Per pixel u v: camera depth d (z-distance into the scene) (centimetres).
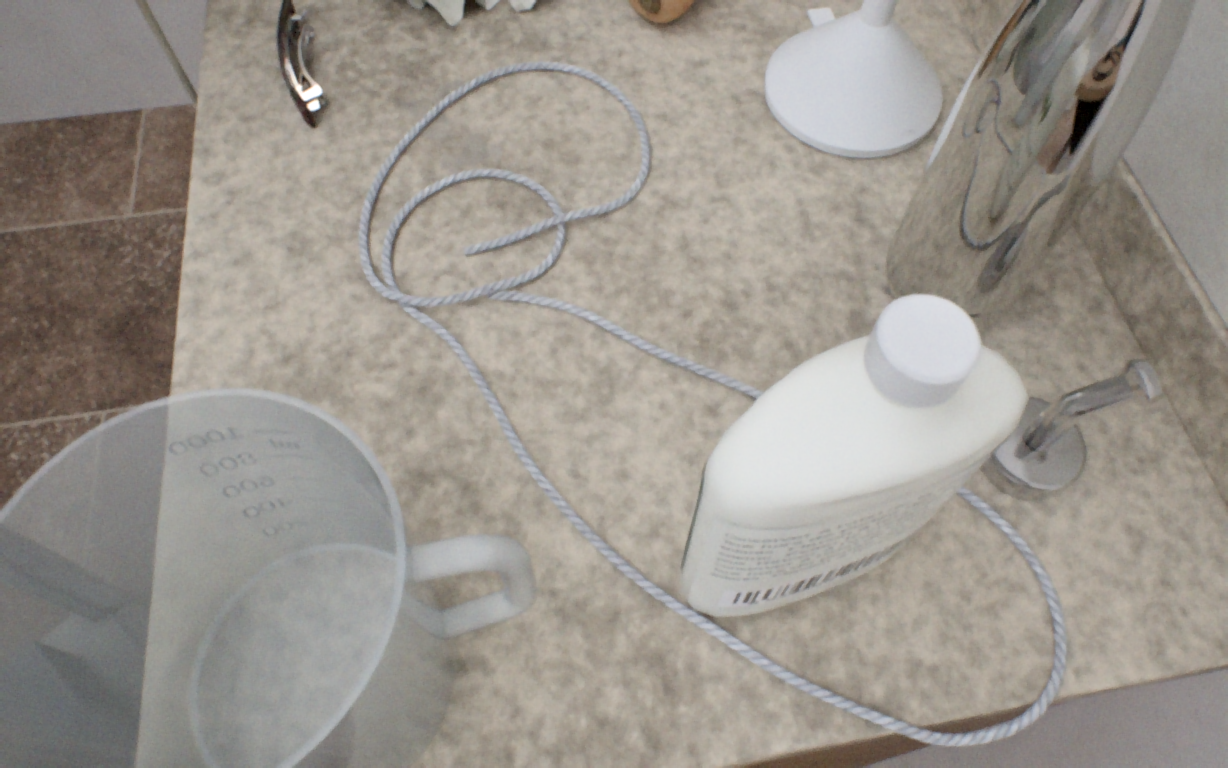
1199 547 39.3
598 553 38.5
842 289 45.9
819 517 26.2
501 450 40.8
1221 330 39.2
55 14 148.2
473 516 39.2
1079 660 36.7
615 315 44.7
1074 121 31.4
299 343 43.4
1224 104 37.4
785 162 50.2
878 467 24.1
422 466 40.3
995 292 40.4
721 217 48.1
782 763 61.0
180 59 160.2
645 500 39.8
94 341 142.2
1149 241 42.7
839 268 46.6
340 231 46.9
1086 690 36.1
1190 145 39.6
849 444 24.2
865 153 50.0
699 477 40.4
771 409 25.5
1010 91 32.2
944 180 37.2
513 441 40.5
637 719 35.1
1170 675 36.6
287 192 48.2
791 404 25.2
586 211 47.0
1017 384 26.9
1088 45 29.4
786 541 27.7
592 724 35.0
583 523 38.7
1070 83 30.5
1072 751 58.9
